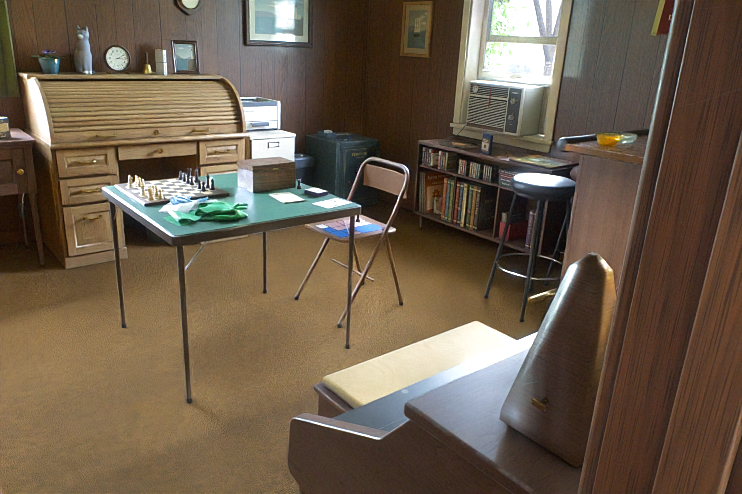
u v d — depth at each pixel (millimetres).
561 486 643
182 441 2151
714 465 306
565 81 3890
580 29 3748
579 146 2654
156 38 4206
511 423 729
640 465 351
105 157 3583
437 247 4339
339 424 954
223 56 4550
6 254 3806
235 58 4614
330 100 5277
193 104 3903
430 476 774
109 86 3678
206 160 3987
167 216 2333
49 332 2867
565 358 673
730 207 279
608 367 362
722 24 278
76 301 3204
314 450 1007
